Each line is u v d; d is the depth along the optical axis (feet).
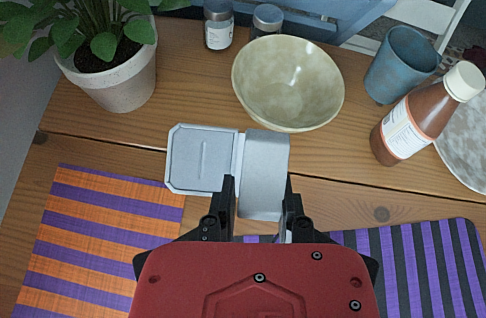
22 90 1.013
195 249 0.401
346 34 1.296
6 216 0.936
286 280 0.353
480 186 1.143
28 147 1.113
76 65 0.917
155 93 1.192
